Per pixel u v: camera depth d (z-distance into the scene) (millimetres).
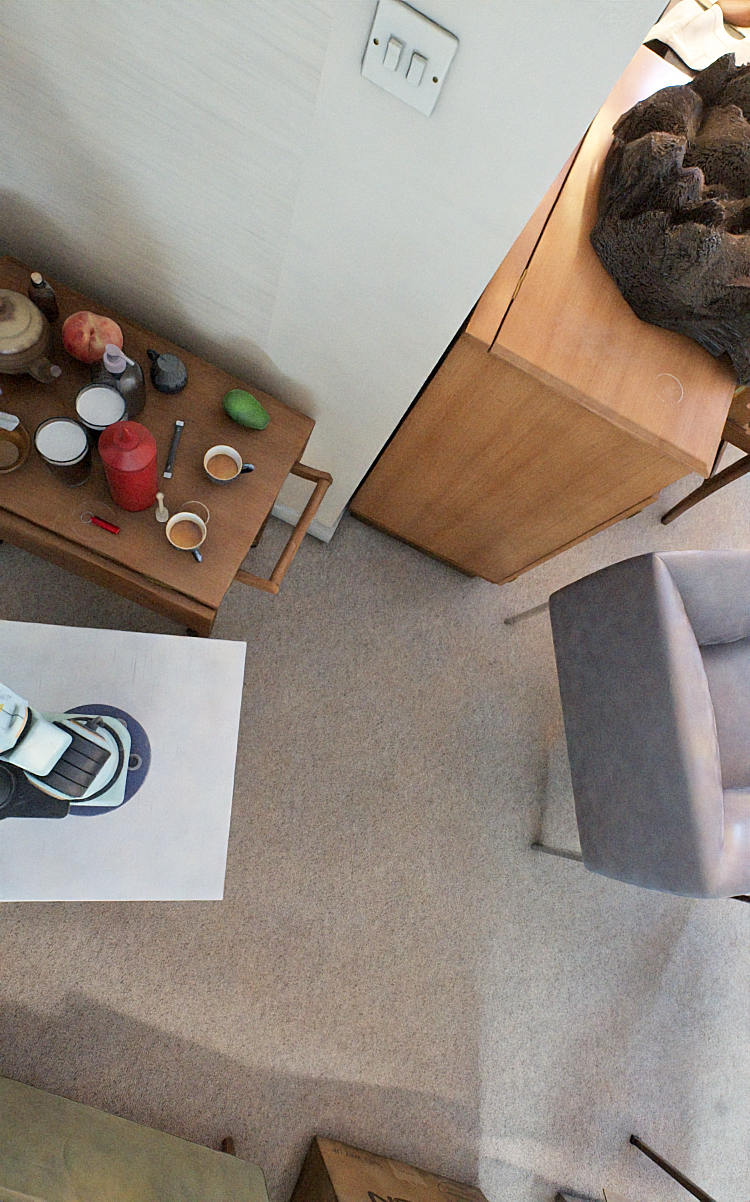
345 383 1290
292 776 1845
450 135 781
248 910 1742
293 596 1957
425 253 944
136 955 1652
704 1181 1904
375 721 1941
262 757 1835
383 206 903
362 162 856
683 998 2007
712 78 1280
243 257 1093
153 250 1164
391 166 846
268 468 1278
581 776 1687
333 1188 1455
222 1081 1643
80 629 1148
